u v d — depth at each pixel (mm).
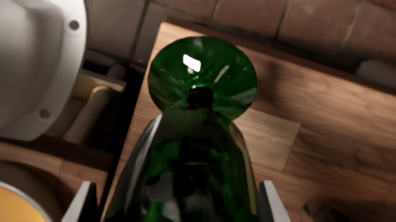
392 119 457
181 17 1344
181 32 438
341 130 460
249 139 463
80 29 449
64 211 495
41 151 492
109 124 1136
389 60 1370
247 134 461
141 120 458
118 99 1121
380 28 1348
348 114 456
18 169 483
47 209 454
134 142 464
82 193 209
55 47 442
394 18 1341
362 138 462
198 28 458
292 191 476
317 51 1365
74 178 495
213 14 1342
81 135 862
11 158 490
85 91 1116
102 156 522
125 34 1356
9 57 393
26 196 446
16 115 430
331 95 451
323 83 449
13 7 390
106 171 496
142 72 1382
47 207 465
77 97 1120
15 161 491
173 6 1336
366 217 482
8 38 388
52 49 436
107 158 522
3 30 385
